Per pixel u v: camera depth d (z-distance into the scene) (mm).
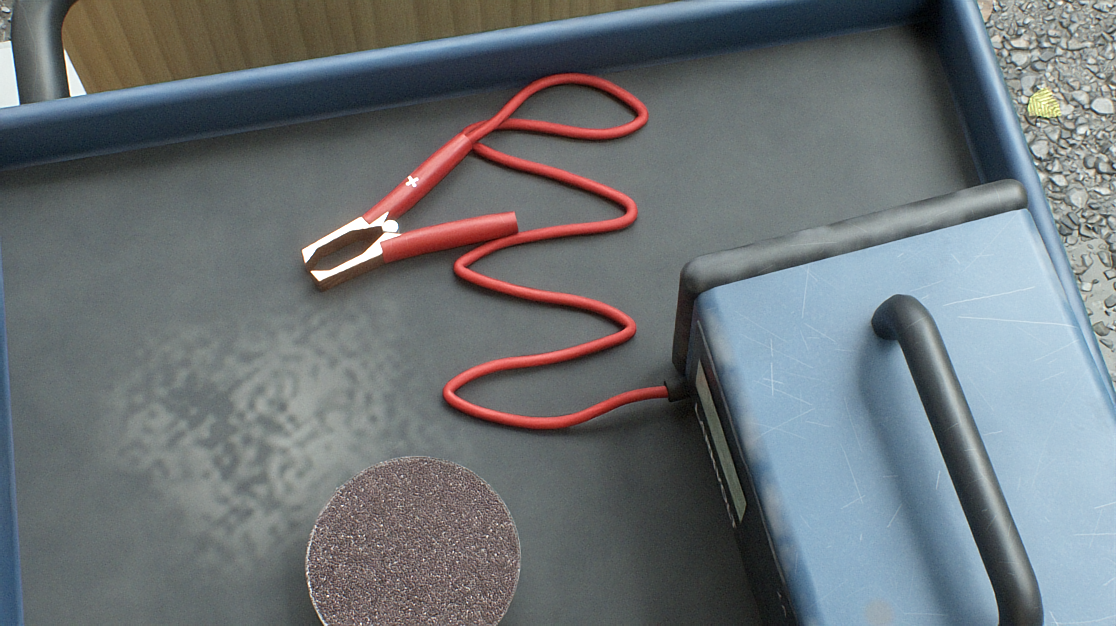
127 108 681
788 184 704
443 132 711
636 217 693
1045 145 1660
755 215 698
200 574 629
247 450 650
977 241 590
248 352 667
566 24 699
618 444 654
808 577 541
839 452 558
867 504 551
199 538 635
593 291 682
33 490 642
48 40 695
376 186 700
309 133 710
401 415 657
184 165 702
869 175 706
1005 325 577
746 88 723
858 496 552
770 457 558
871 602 537
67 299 676
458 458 650
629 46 712
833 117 718
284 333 671
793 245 588
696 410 640
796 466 557
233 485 644
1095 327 1578
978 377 569
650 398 652
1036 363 571
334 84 693
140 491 643
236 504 641
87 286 678
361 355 668
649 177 704
